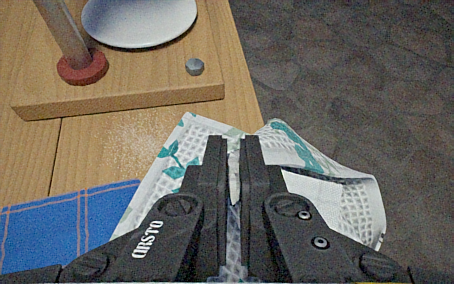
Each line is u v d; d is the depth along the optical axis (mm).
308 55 1500
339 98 1344
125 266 51
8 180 210
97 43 261
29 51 253
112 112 247
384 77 1429
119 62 248
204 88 241
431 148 1207
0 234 187
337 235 67
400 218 1039
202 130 235
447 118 1297
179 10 279
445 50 1554
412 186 1109
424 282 57
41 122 239
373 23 1666
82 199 201
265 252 71
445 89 1395
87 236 188
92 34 253
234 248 178
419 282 57
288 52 1508
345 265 51
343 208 250
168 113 248
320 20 1670
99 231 190
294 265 51
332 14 1702
